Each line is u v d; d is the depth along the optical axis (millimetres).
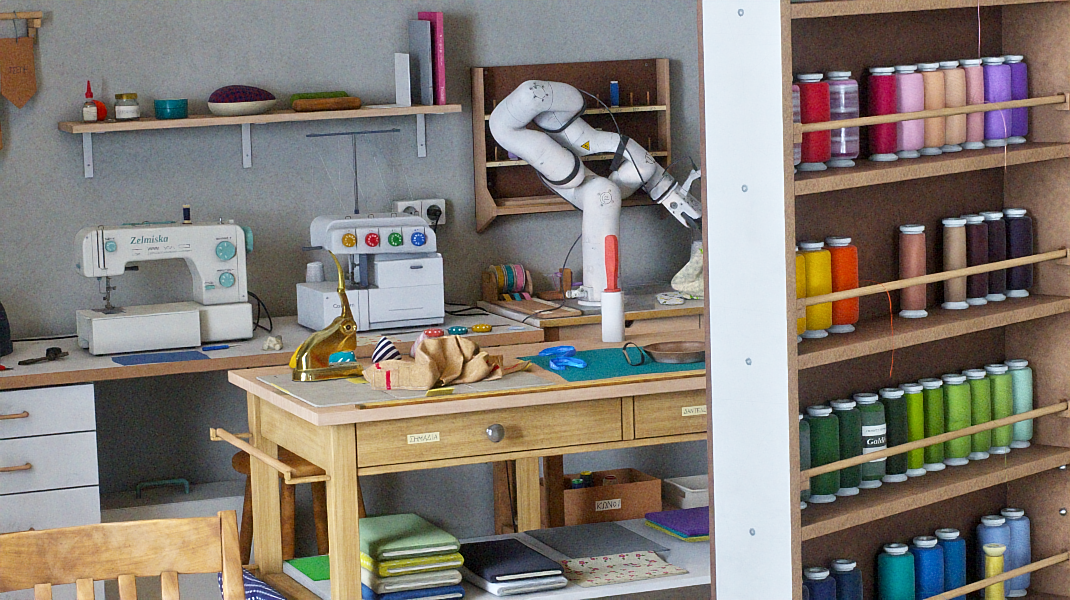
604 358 5367
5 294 6701
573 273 7256
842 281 1994
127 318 6380
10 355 6434
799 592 1918
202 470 6934
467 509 7214
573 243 7247
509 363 5347
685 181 7055
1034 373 2191
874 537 2095
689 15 7302
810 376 2023
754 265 1901
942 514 2159
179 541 3952
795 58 1986
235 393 6945
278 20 6884
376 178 7024
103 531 3928
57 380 6160
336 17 6939
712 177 1918
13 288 6707
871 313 2073
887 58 2068
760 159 1887
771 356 1900
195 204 6855
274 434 5252
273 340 6389
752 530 1929
